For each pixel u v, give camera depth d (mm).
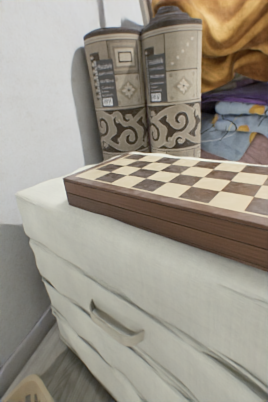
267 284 268
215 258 310
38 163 777
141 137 1017
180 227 327
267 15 927
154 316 414
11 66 669
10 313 720
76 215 455
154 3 1117
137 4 1498
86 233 427
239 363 318
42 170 796
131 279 384
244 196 321
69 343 800
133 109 954
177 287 321
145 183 397
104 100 940
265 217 269
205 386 381
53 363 776
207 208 299
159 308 373
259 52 1050
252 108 1184
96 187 407
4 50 652
